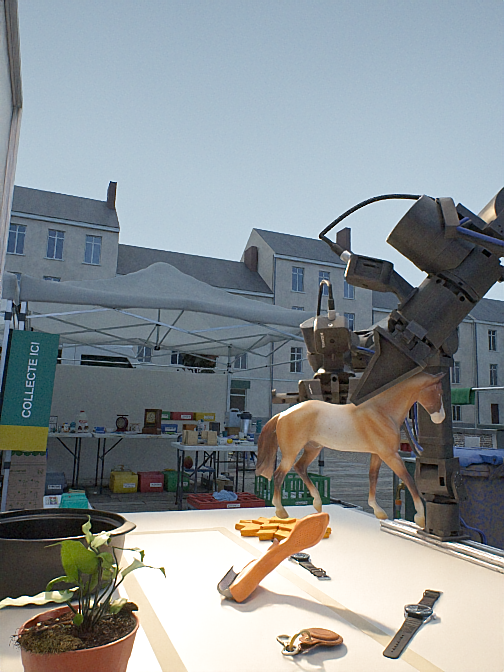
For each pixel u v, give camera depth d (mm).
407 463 2481
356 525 1146
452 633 581
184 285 5995
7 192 1176
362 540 1009
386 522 1090
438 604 671
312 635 537
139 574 755
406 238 523
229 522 1135
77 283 4947
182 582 726
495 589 738
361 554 905
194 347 8045
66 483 6869
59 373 7229
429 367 982
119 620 415
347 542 989
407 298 531
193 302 4916
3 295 4305
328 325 683
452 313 509
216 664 492
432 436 966
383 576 783
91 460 7241
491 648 545
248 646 533
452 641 560
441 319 509
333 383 683
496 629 595
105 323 7008
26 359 4116
